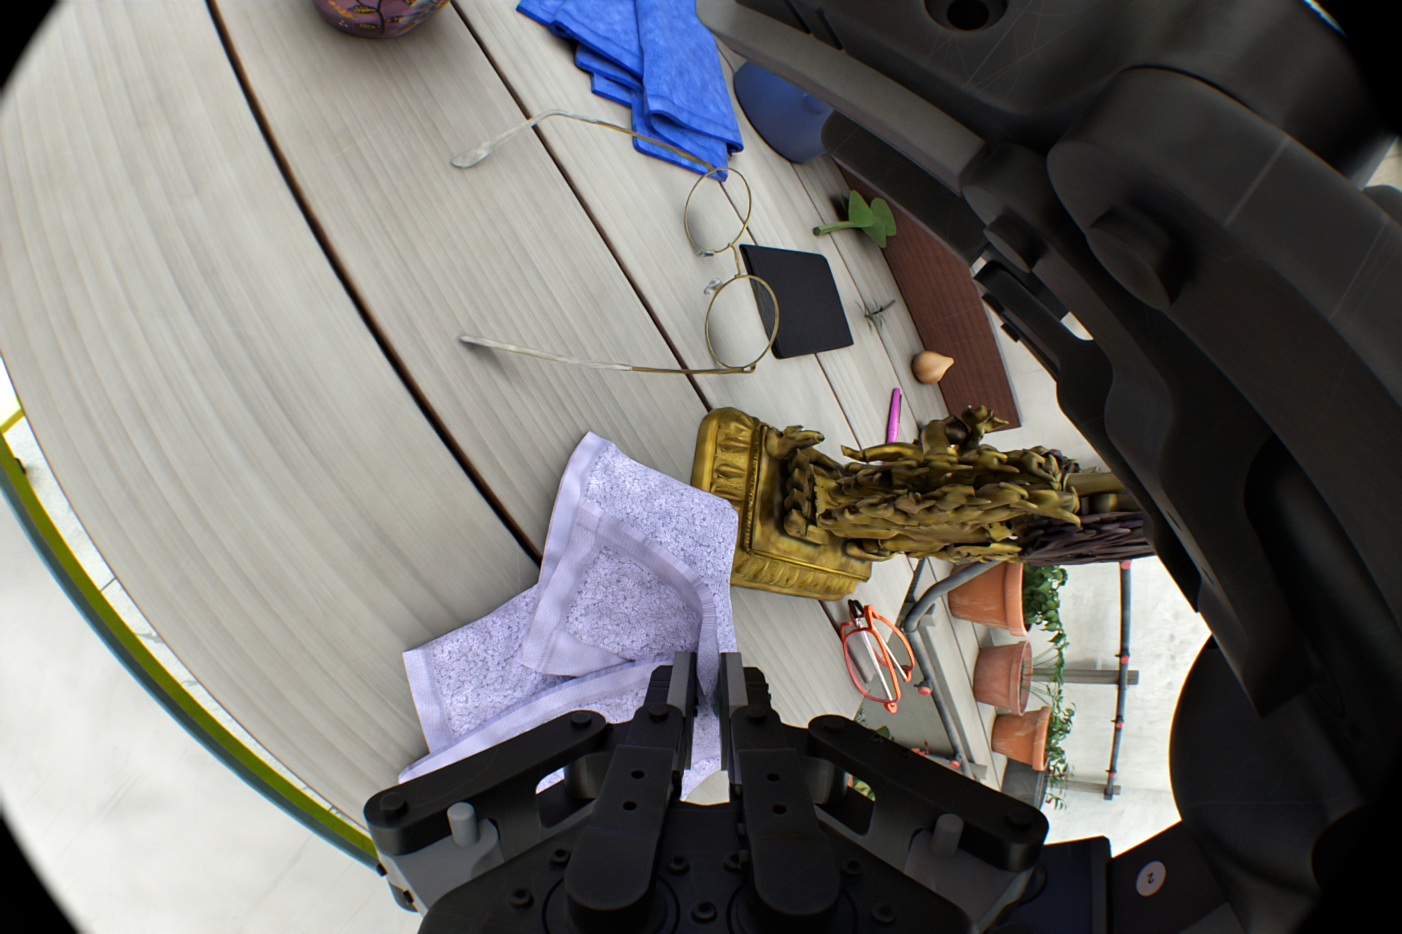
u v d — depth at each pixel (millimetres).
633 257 250
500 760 84
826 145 76
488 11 201
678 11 269
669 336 261
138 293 97
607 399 226
